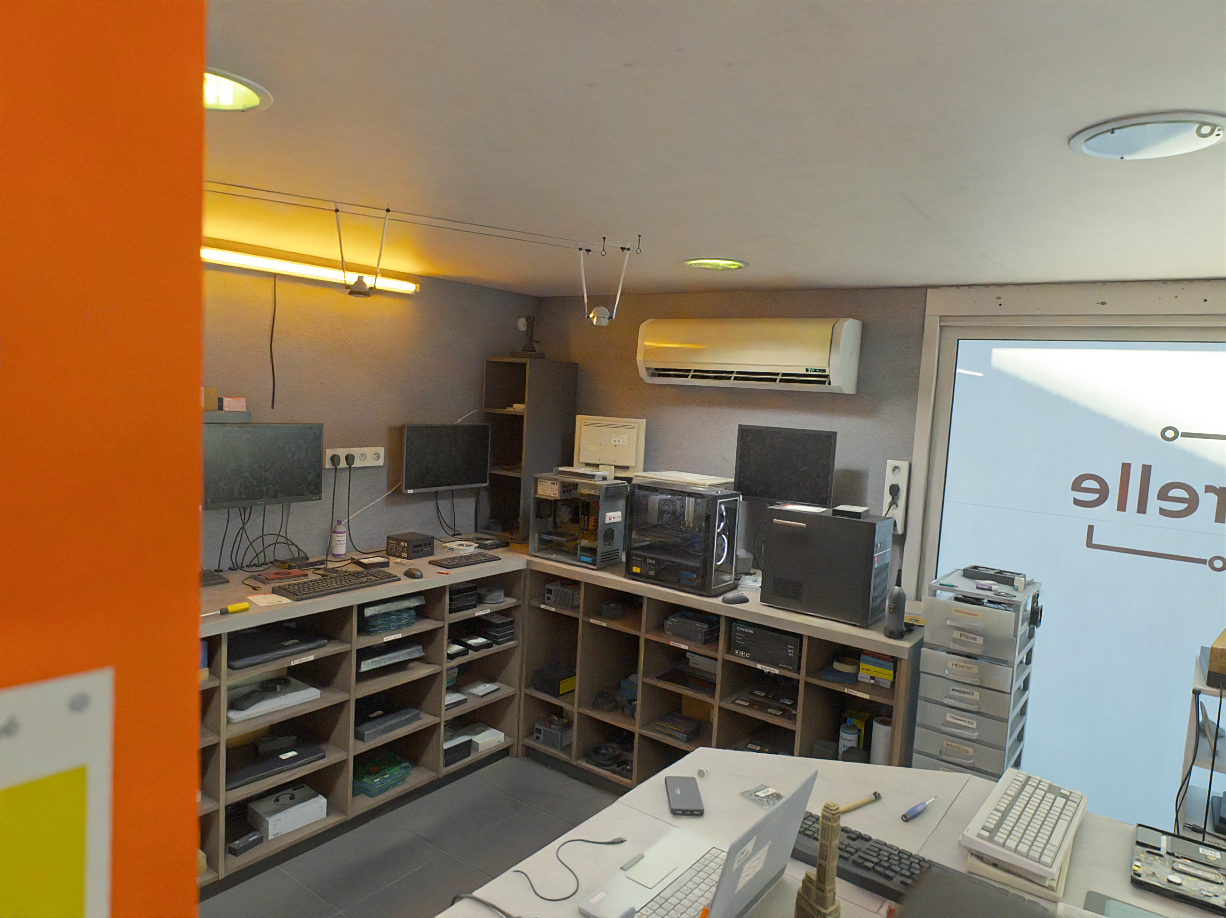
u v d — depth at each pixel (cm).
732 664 317.8
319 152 172.3
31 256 32.6
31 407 33.1
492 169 178.2
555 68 118.9
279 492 317.7
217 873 264.1
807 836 152.0
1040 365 299.9
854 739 306.8
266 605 270.1
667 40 107.1
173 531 38.2
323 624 306.9
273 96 138.2
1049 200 177.9
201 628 246.7
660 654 342.9
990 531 312.4
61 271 33.5
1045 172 157.1
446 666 336.3
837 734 324.3
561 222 232.9
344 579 299.2
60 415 34.0
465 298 397.9
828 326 322.2
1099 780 293.8
